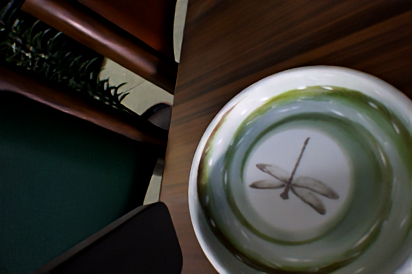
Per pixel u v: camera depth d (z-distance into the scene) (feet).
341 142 0.329
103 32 0.898
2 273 0.582
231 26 0.652
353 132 0.322
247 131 0.425
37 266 0.629
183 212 0.488
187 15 0.842
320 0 0.496
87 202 0.737
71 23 0.846
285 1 0.560
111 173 0.796
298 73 0.362
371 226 0.267
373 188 0.283
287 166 0.363
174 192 0.526
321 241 0.295
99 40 0.906
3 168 0.620
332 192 0.312
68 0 0.842
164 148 0.939
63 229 0.684
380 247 0.245
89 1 0.899
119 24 0.957
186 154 0.553
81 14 0.859
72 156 0.727
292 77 0.370
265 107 0.412
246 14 0.632
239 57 0.579
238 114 0.425
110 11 0.962
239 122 0.428
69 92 0.759
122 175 0.819
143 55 0.996
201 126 0.561
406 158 0.259
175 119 0.634
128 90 6.804
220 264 0.312
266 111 0.413
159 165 2.963
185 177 0.525
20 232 0.621
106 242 0.166
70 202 0.707
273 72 0.494
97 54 9.231
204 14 0.770
